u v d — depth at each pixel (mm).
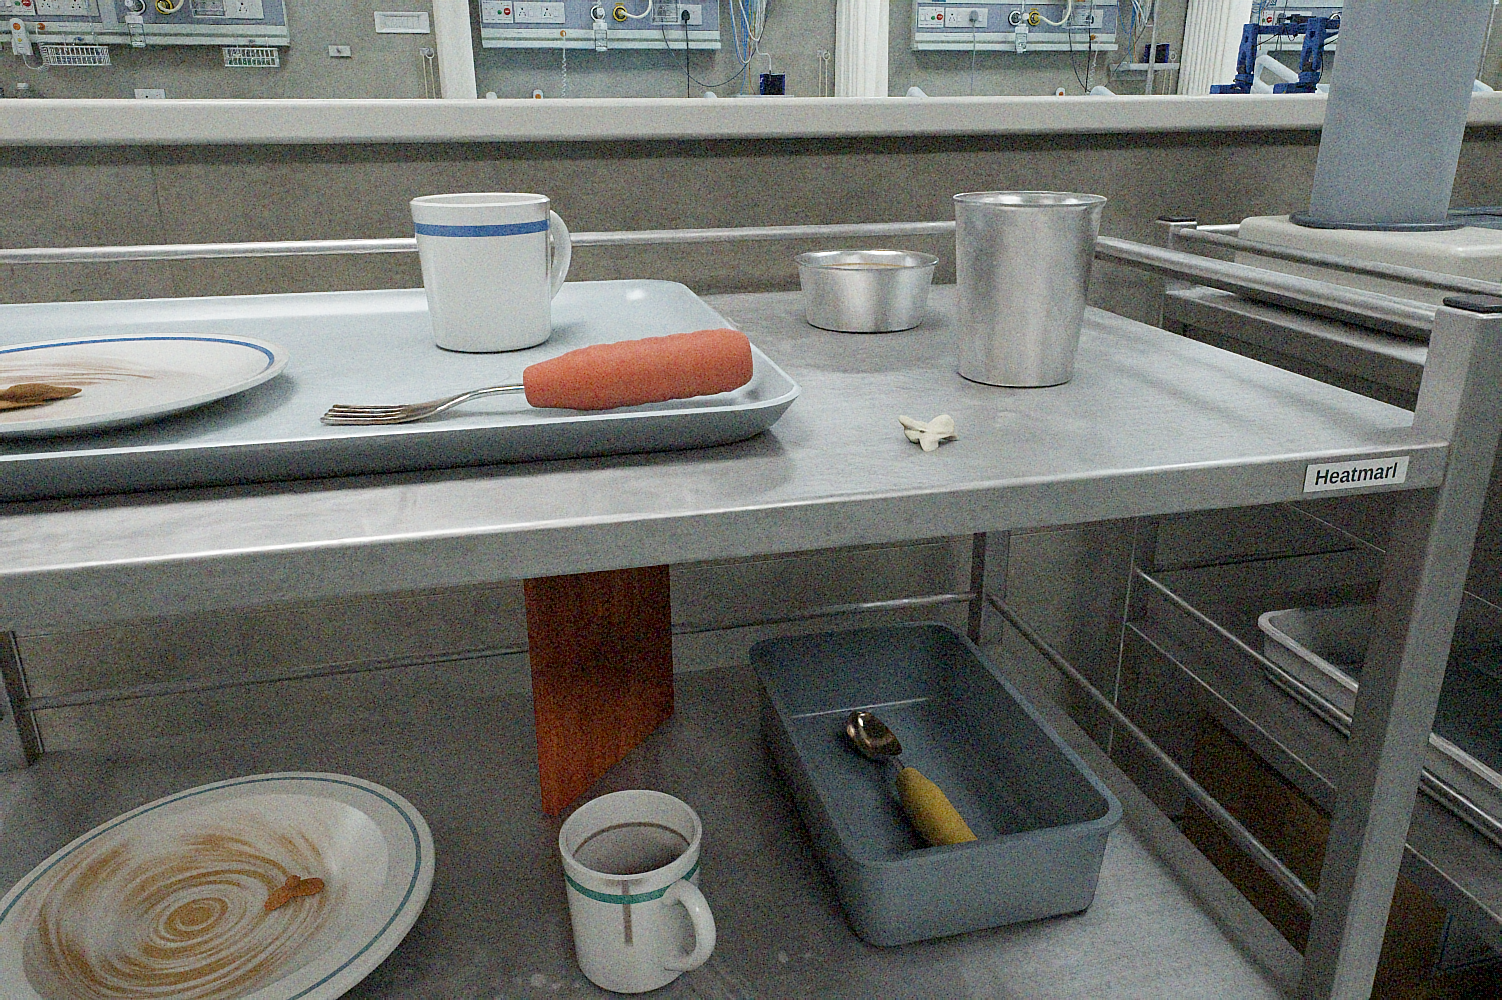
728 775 794
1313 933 585
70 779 795
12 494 402
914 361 621
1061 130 911
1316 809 886
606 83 5236
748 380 508
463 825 741
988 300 551
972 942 637
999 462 448
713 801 765
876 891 611
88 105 741
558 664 724
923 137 915
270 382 564
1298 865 907
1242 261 850
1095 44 5646
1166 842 721
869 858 599
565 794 755
